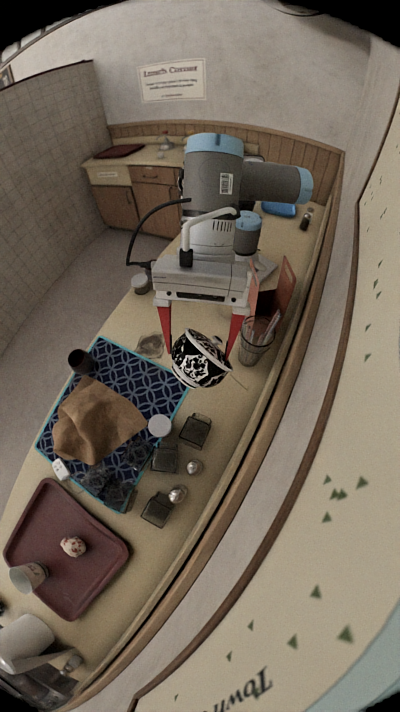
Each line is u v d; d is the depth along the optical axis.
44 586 0.405
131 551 0.477
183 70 0.735
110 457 0.568
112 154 1.406
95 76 0.772
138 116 1.229
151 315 0.722
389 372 0.106
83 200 1.782
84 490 0.534
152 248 2.105
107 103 1.098
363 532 0.067
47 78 0.489
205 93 0.918
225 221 0.216
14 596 0.368
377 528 0.061
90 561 0.456
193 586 0.262
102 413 0.571
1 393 1.607
